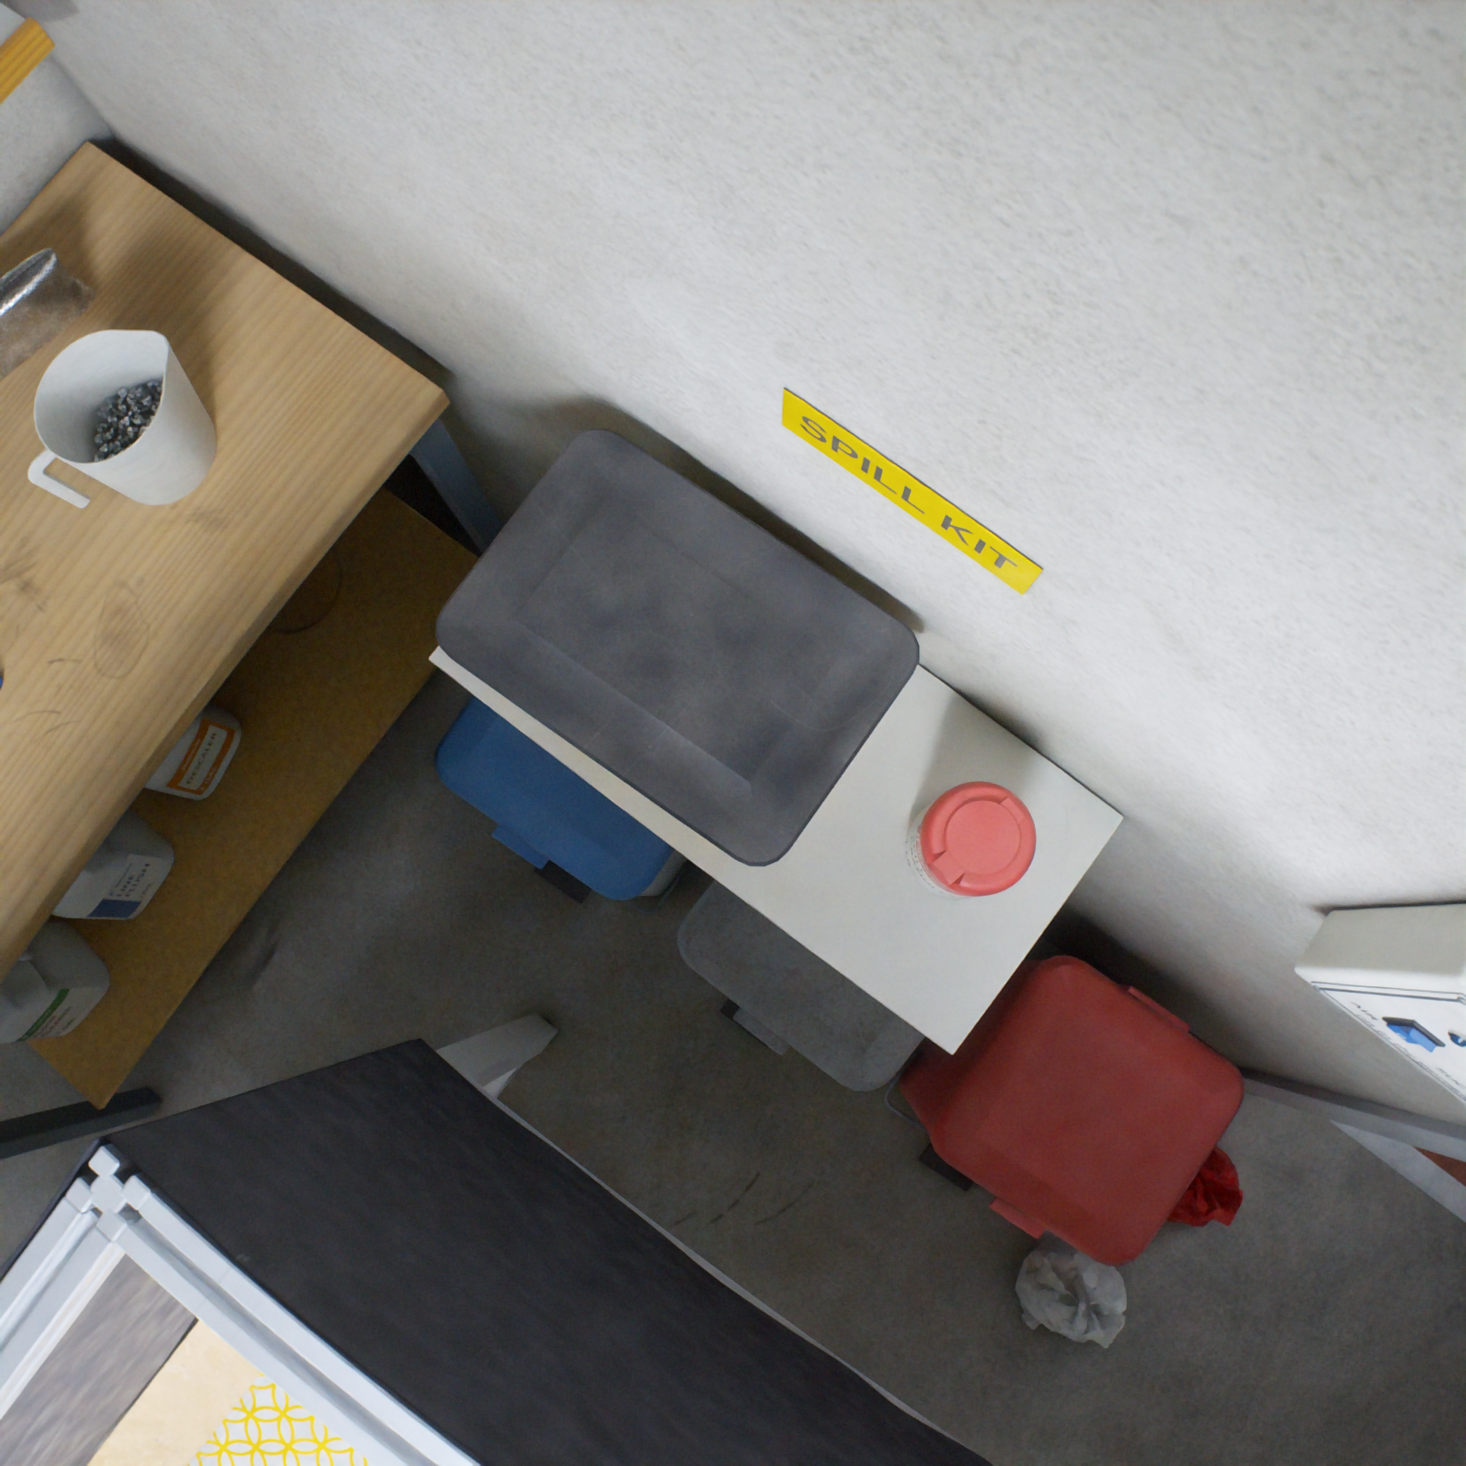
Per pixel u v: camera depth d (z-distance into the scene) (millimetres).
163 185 1515
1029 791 1152
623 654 1026
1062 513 696
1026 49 393
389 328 1403
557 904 2152
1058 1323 1917
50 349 1362
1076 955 2095
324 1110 950
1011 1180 1542
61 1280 645
